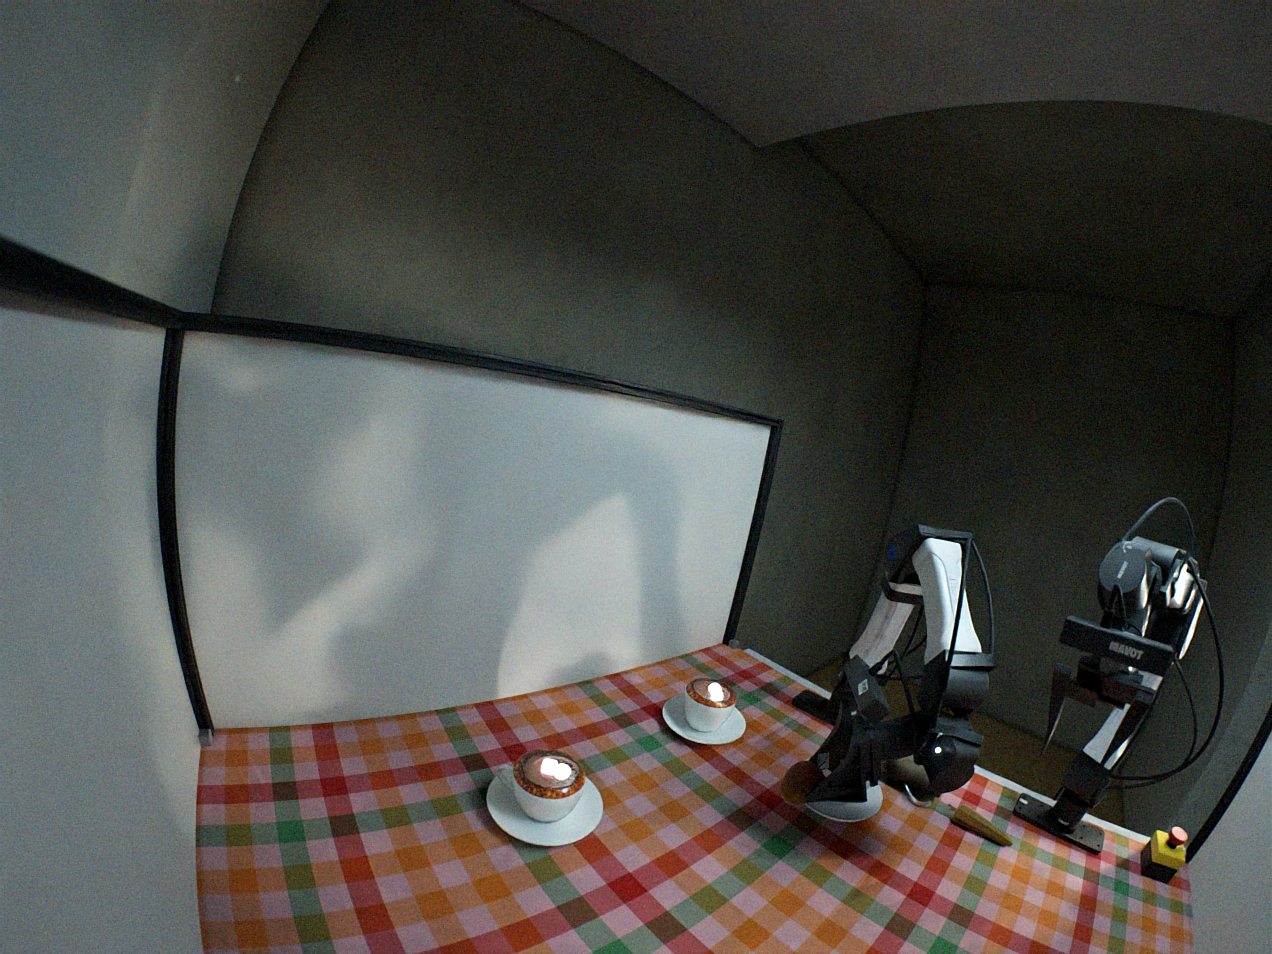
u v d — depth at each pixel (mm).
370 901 291
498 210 998
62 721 102
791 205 1663
